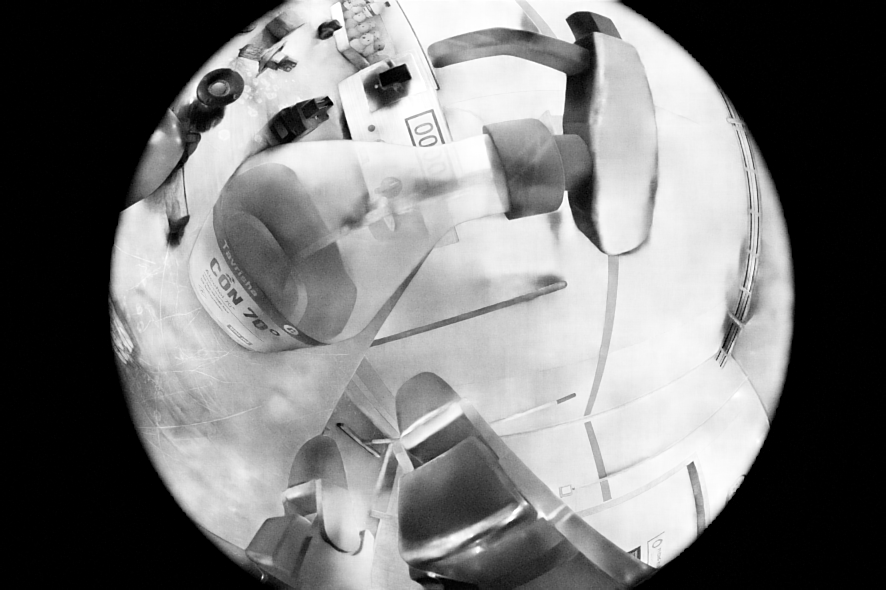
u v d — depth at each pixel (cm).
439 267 74.4
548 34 24.6
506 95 43.9
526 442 116.7
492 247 69.2
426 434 5.0
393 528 81.1
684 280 62.3
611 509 54.6
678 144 33.9
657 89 22.6
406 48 34.7
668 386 95.8
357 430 113.9
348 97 20.1
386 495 99.4
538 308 78.3
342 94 19.7
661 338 79.3
